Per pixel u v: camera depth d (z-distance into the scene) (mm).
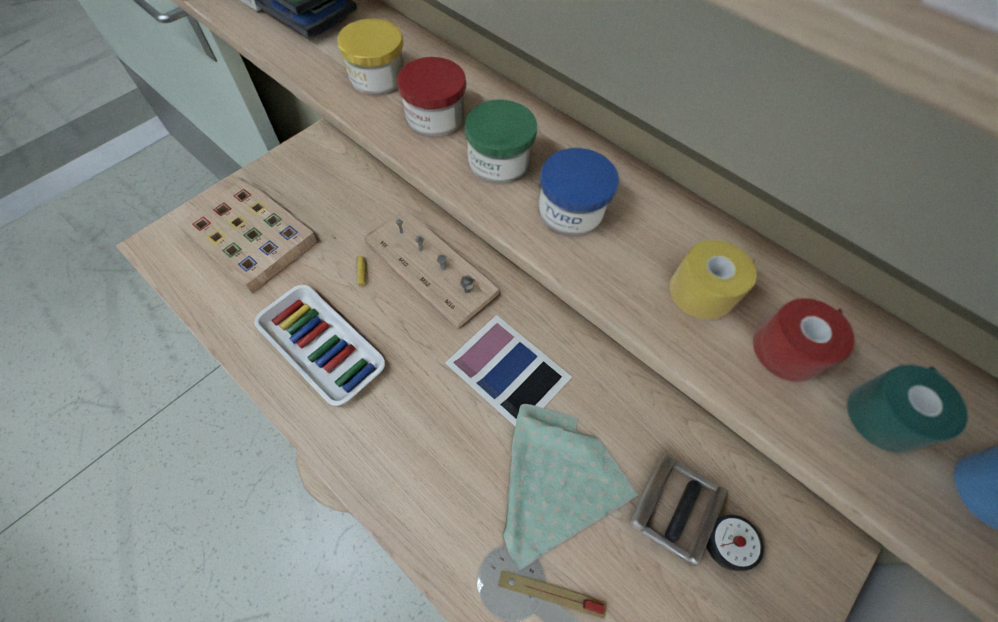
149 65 1647
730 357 511
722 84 506
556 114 680
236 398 1705
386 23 672
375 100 688
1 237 2010
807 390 495
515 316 1009
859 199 486
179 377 1738
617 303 539
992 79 200
